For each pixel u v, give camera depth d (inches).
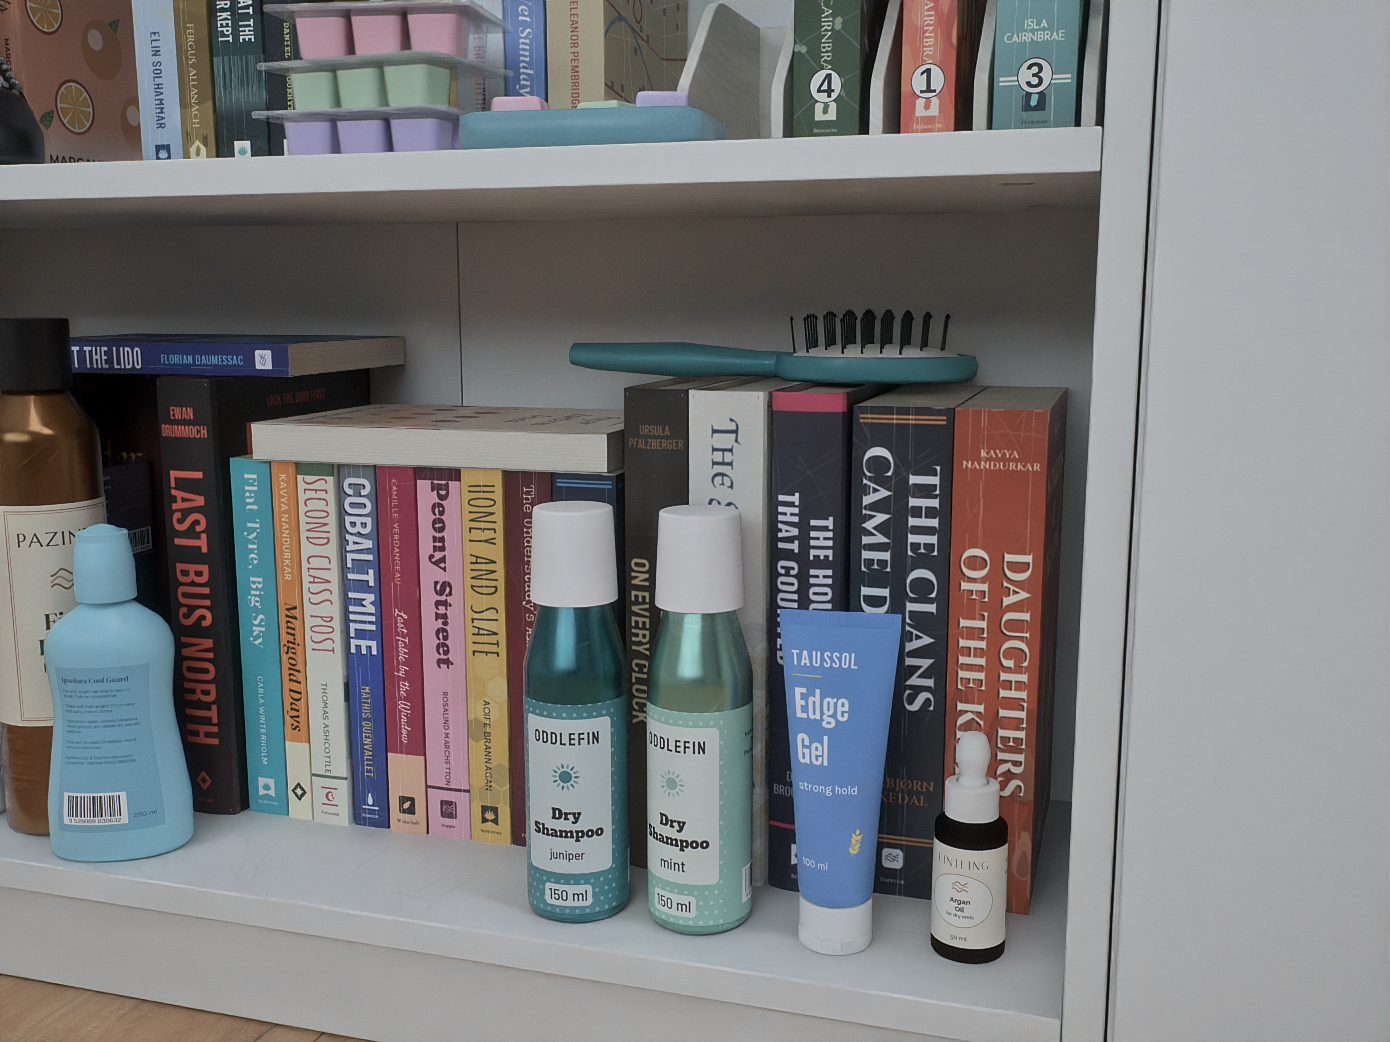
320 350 30.42
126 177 24.40
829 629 23.31
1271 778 19.23
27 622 28.06
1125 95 19.10
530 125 22.38
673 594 23.62
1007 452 23.98
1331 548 18.52
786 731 25.74
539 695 24.29
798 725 23.47
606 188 22.28
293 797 29.83
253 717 29.89
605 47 26.10
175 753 28.08
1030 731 24.66
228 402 29.10
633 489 26.08
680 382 28.94
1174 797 19.68
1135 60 18.99
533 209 28.02
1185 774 19.58
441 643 28.14
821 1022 23.29
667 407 25.57
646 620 26.37
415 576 28.04
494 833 28.45
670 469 25.75
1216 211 18.29
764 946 24.02
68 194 24.83
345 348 31.41
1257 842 19.42
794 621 23.43
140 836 27.63
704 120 22.38
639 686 26.66
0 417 27.65
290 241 34.67
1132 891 20.08
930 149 20.09
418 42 23.86
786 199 25.08
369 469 28.03
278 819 29.84
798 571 25.15
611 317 32.36
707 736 23.71
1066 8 23.22
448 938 24.87
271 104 28.39
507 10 26.54
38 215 30.28
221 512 29.08
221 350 29.68
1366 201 17.73
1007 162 19.79
